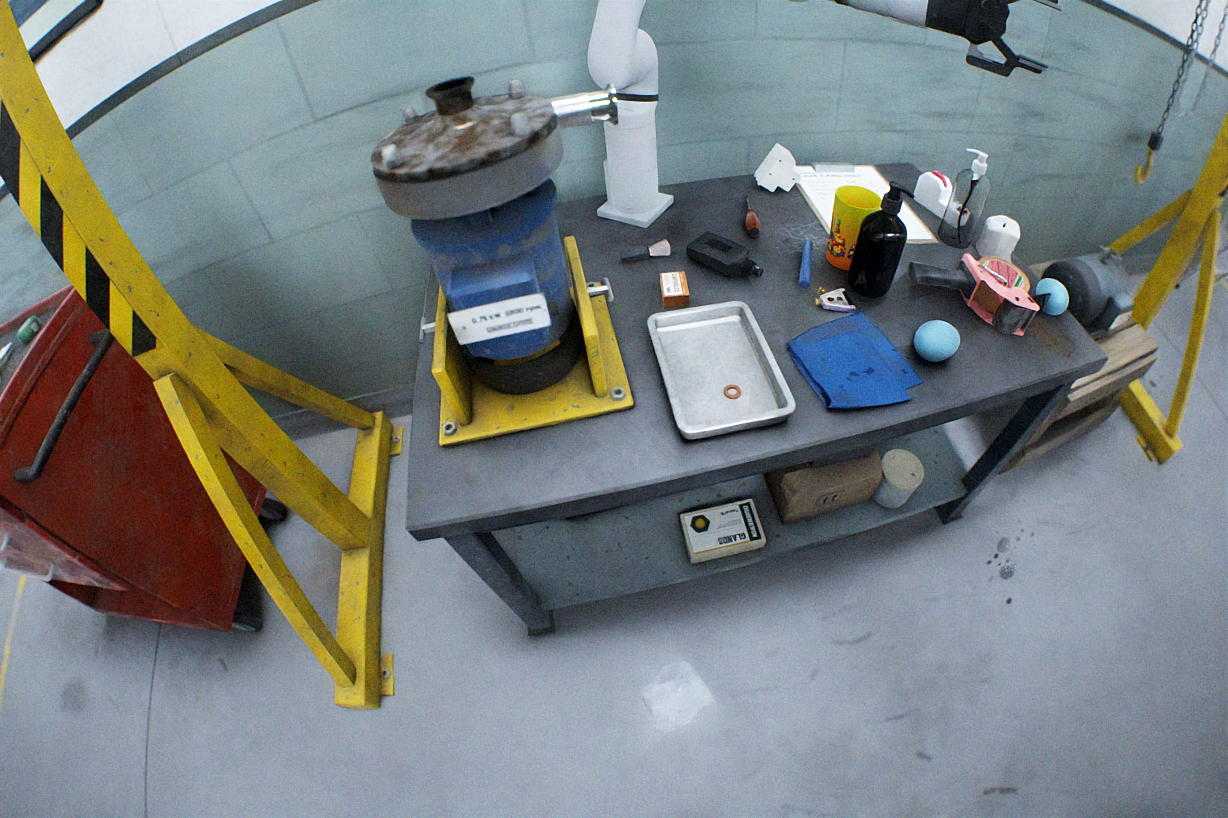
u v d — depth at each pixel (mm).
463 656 1036
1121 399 1202
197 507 938
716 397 639
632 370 688
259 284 1047
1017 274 674
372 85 787
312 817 792
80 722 849
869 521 996
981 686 843
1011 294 634
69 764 748
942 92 954
